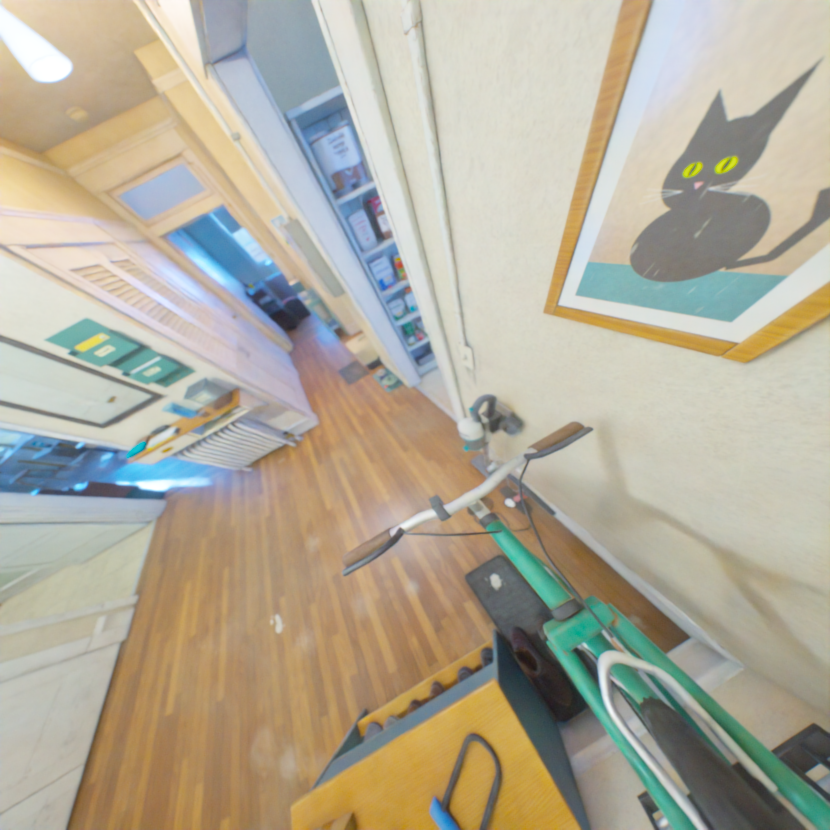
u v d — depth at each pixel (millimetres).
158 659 1504
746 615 521
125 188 2138
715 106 139
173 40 783
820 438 216
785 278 163
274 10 821
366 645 1201
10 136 1560
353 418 2370
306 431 2492
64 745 1264
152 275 1867
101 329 1179
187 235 4452
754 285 176
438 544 1386
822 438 215
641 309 246
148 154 2039
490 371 667
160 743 1228
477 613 1138
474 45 212
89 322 1140
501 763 623
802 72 116
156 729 1272
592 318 292
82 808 1168
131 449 1639
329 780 707
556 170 230
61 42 1198
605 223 219
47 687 1342
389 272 1503
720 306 198
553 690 875
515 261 341
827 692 487
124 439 1677
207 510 2229
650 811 435
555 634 254
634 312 254
